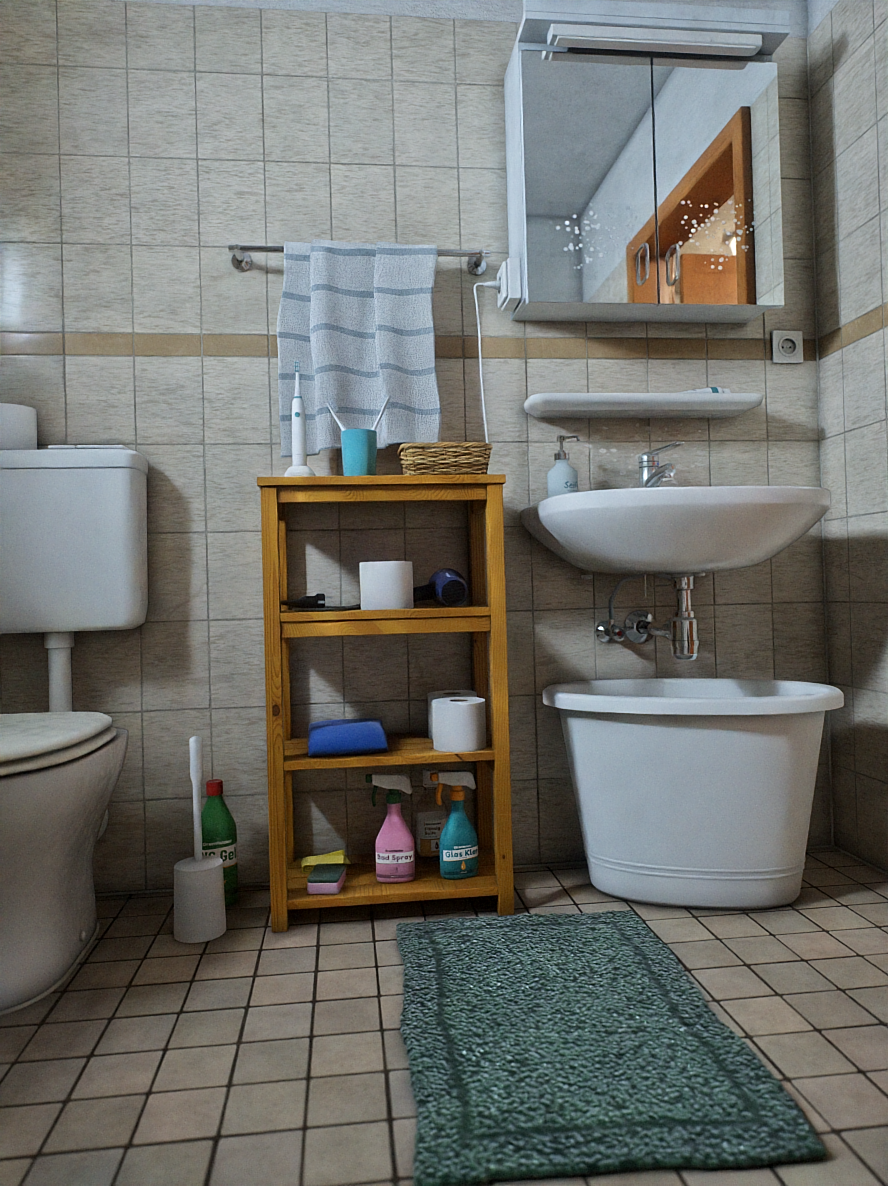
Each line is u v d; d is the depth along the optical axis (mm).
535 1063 1126
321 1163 960
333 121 1928
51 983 1405
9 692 1830
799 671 2045
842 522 1976
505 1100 1049
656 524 1566
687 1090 1058
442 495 1670
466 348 1958
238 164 1901
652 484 1872
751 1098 1036
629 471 2001
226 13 1903
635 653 1997
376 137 1939
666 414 1971
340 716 1913
